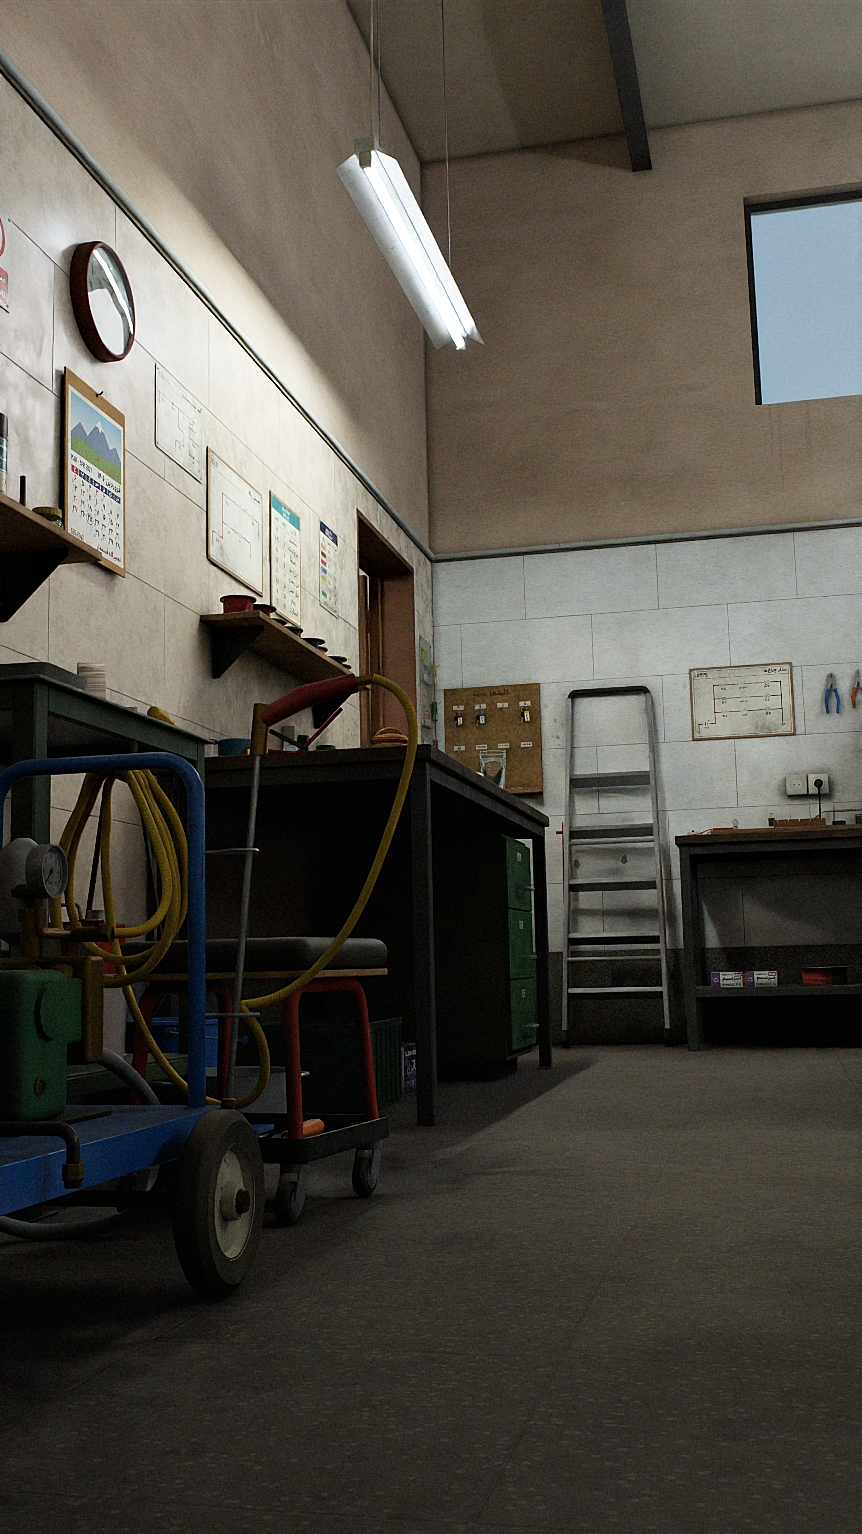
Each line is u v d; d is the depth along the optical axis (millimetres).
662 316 6616
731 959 6165
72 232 3260
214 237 4181
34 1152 1346
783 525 6336
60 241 3200
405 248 4409
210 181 4173
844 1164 2471
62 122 3194
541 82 6363
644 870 6305
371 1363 1301
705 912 6222
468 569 6664
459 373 6810
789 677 6261
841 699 6204
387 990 4537
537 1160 2620
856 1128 2981
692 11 5900
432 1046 3256
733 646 6339
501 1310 1490
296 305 4921
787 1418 1116
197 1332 1427
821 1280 1590
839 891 6105
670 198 6679
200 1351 1355
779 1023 6086
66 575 3147
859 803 6132
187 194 3992
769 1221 1956
